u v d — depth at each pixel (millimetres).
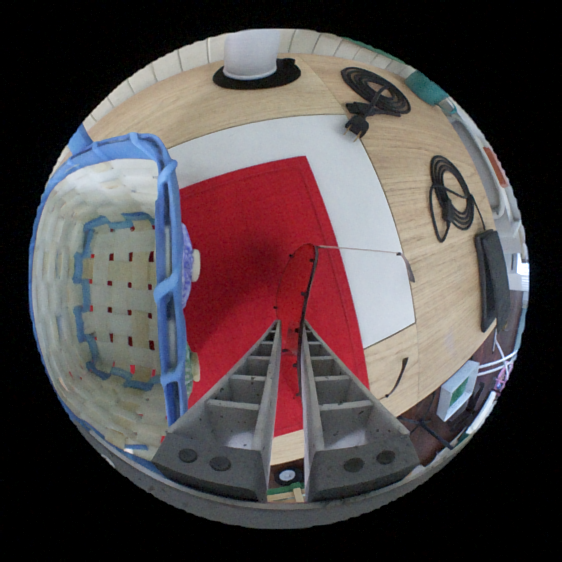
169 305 69
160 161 65
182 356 66
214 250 174
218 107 171
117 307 160
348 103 176
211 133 172
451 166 203
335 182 186
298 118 180
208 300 175
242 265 177
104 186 96
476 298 216
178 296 67
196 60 152
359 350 190
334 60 183
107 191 100
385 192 192
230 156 175
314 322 185
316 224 182
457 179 205
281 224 179
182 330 69
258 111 176
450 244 205
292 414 186
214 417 55
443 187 193
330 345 187
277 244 179
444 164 204
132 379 148
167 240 67
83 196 97
